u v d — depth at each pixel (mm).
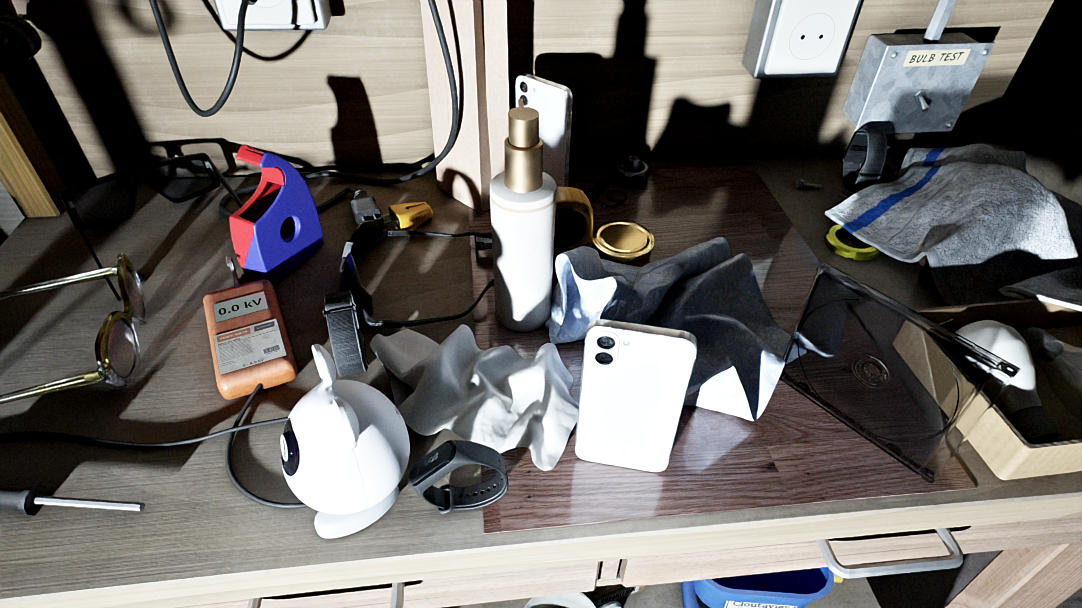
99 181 689
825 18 703
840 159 875
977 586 782
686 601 1097
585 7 718
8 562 438
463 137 712
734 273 606
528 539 458
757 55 736
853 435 532
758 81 802
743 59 774
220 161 790
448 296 648
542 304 597
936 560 545
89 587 427
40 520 461
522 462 504
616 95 792
